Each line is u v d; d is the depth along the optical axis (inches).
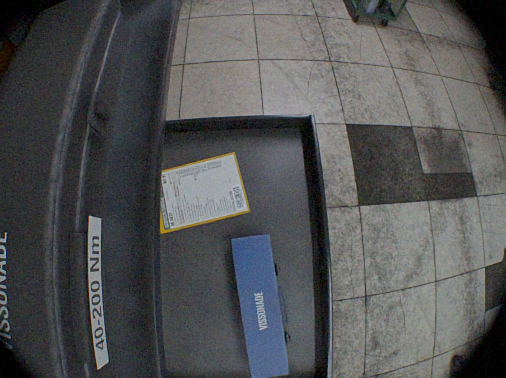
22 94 5.92
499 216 59.22
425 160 64.27
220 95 69.78
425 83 71.23
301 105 68.63
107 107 6.83
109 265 7.42
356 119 67.48
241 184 24.48
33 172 5.25
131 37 9.48
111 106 8.20
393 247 58.63
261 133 25.91
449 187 62.28
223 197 24.19
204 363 20.50
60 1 9.28
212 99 69.50
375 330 53.55
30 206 5.03
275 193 24.37
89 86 6.66
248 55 73.38
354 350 52.52
